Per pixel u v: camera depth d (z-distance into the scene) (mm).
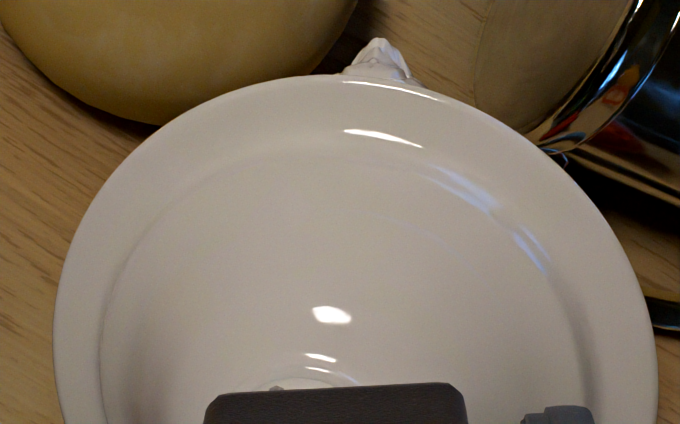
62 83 533
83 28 508
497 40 586
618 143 541
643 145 541
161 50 511
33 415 537
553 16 555
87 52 513
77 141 553
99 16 506
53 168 549
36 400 538
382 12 595
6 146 545
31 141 548
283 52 525
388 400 214
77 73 522
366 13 593
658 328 615
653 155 545
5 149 545
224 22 511
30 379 538
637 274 615
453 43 603
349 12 545
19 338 538
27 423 536
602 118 530
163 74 516
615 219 615
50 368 540
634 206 619
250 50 518
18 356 537
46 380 539
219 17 510
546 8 562
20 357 538
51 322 542
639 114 531
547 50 548
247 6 512
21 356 538
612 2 522
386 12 596
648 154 544
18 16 520
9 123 546
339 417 210
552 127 529
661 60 522
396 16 597
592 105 522
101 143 556
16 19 522
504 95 563
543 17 561
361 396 216
